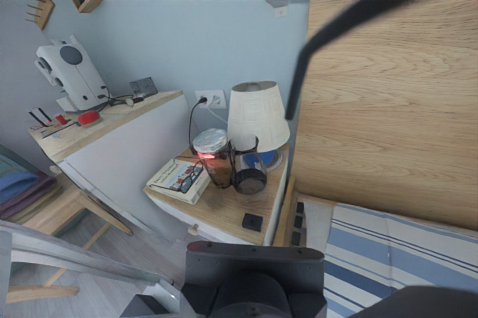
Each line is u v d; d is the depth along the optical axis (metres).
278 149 0.527
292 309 0.080
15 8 0.697
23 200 0.453
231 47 0.419
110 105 0.561
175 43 0.480
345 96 0.347
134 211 0.482
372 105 0.331
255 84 0.346
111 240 0.799
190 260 0.102
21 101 0.764
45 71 0.534
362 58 0.282
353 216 0.422
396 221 0.368
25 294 0.429
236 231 0.314
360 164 0.448
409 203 0.452
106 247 0.762
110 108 0.542
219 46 0.431
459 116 0.254
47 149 0.304
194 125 0.715
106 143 0.376
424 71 0.243
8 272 0.140
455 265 0.248
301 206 0.570
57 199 0.535
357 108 0.351
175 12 0.408
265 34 0.362
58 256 0.241
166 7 0.406
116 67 0.694
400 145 0.355
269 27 0.348
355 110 0.356
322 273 0.093
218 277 0.098
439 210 0.412
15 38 0.709
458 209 0.379
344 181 0.521
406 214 0.488
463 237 0.284
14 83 0.729
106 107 0.593
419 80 0.256
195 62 0.500
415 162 0.361
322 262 0.095
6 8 0.678
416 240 0.308
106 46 0.623
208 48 0.448
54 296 0.493
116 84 0.794
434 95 0.257
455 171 0.321
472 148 0.275
